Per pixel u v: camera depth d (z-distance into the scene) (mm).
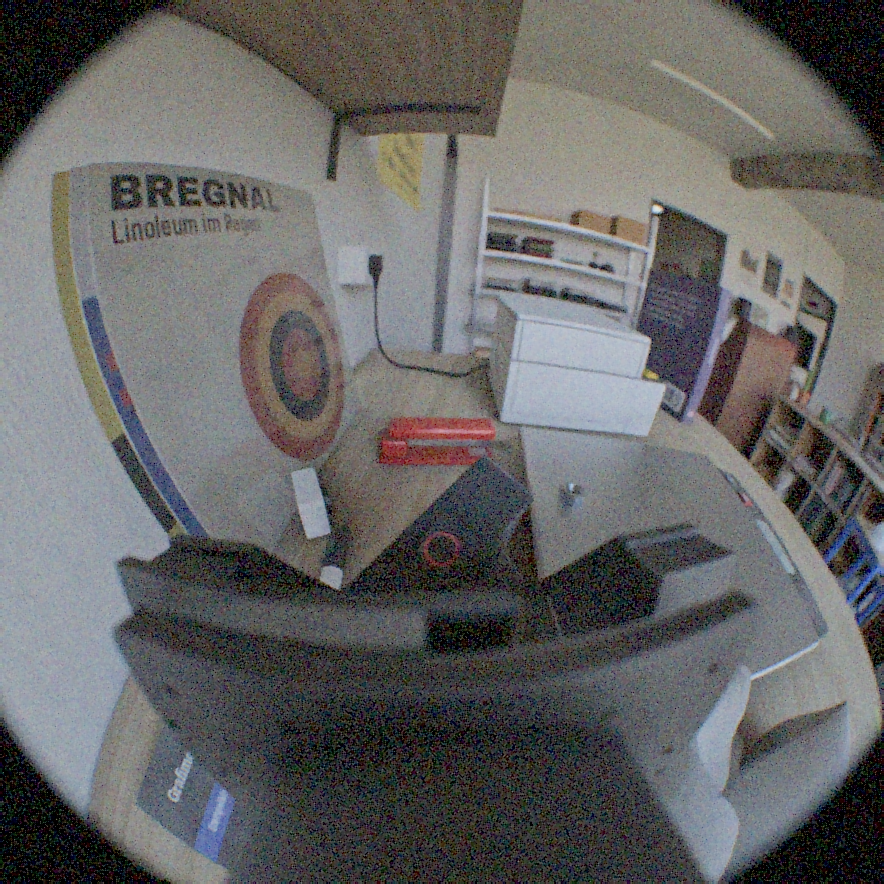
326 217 383
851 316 1804
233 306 203
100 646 95
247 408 224
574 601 87
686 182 2038
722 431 2039
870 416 1591
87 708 56
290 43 99
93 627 94
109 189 66
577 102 1787
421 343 1657
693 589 50
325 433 353
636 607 56
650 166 2050
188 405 163
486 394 540
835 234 1262
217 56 67
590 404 429
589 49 947
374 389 524
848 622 115
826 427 1165
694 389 487
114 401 108
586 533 225
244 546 61
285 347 279
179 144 105
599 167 2190
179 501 153
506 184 2439
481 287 2848
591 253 2718
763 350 1627
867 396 1706
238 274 204
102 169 53
